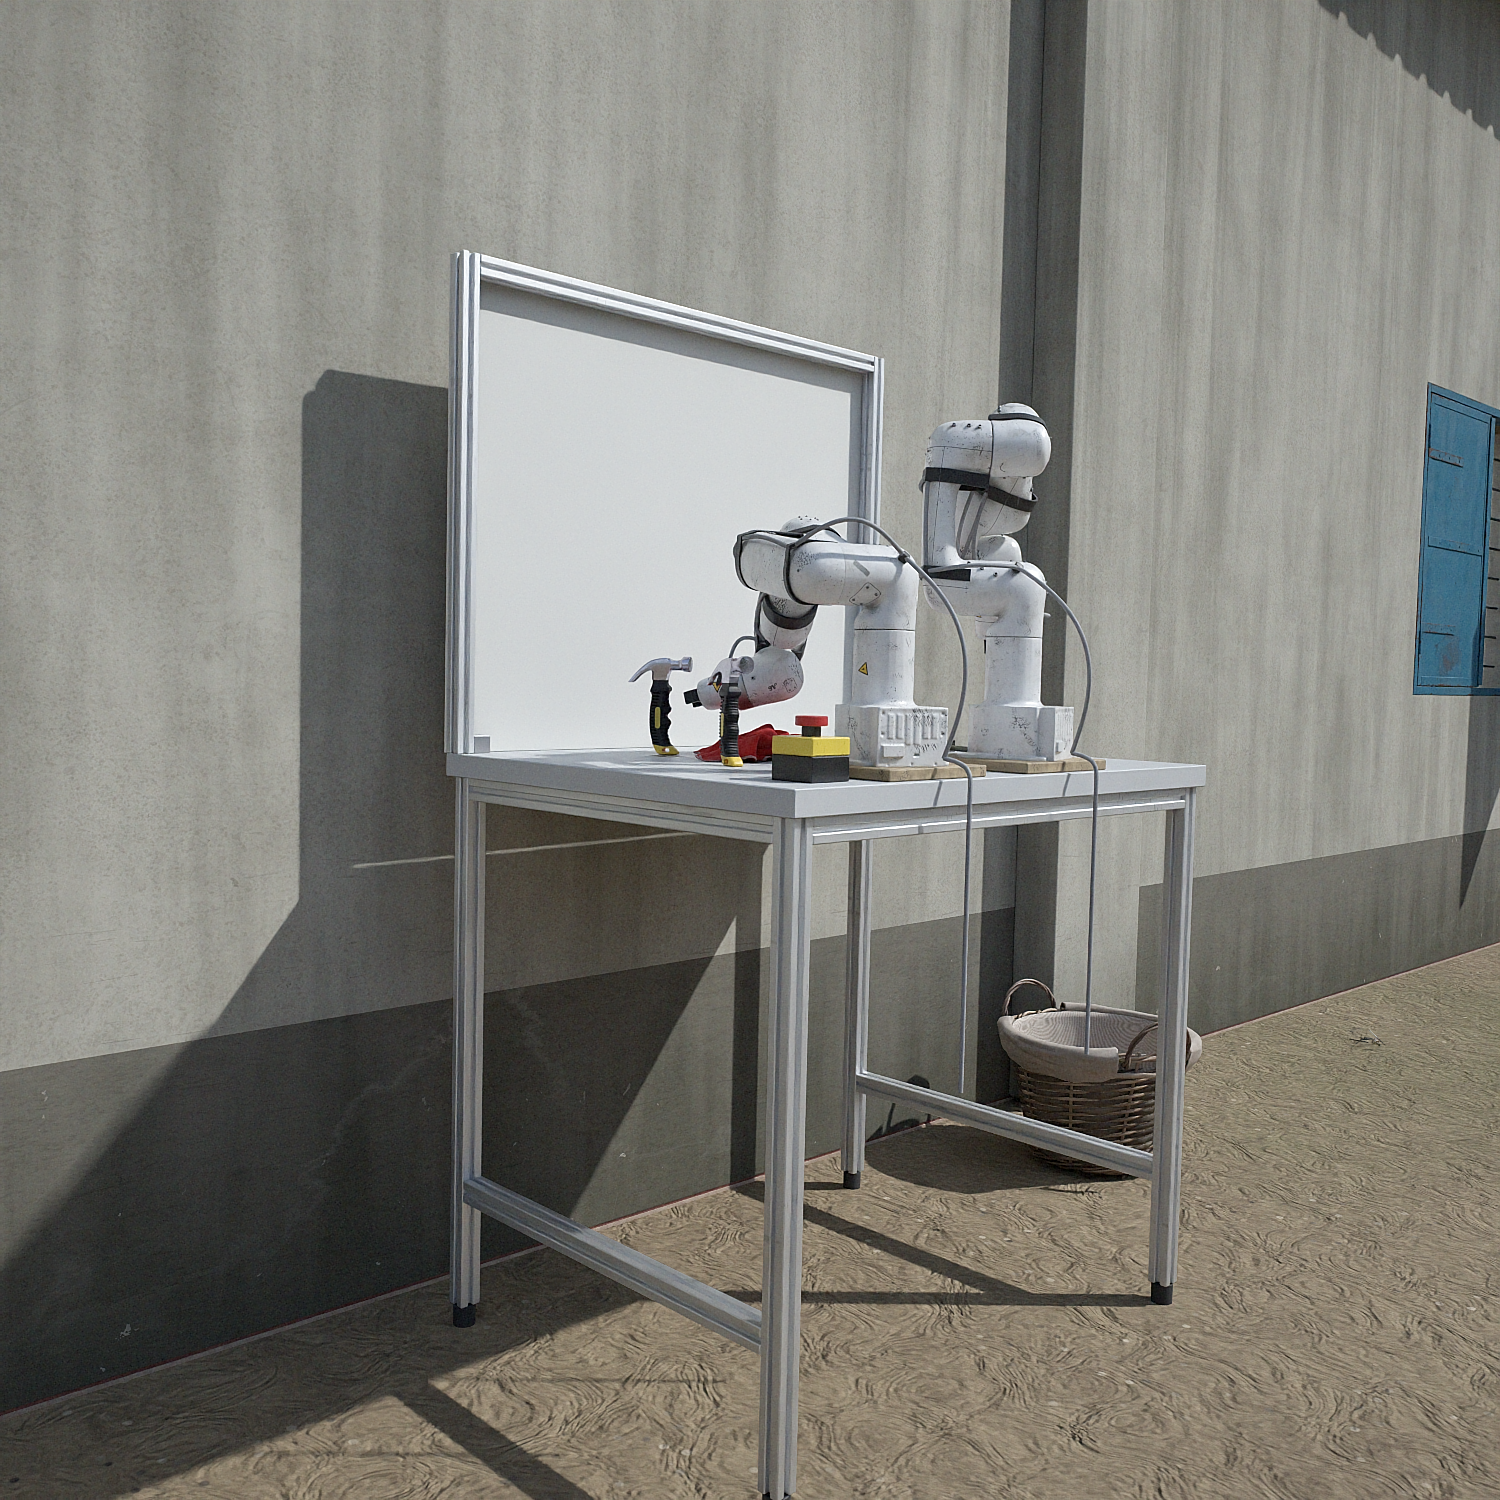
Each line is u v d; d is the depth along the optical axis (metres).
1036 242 3.250
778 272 2.698
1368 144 4.390
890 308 2.921
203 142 1.942
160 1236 1.984
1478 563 5.196
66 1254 1.898
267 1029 2.076
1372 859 4.700
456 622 2.085
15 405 1.798
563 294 2.179
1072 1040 3.118
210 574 1.981
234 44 1.964
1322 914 4.464
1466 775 5.228
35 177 1.800
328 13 2.055
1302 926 4.372
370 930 2.182
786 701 2.610
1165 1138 2.262
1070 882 3.282
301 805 2.093
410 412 2.181
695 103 2.535
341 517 2.112
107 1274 1.936
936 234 3.008
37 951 1.852
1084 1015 3.124
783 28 2.672
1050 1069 2.810
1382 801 4.729
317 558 2.089
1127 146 3.278
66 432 1.842
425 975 2.253
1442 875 5.122
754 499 2.525
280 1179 2.102
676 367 2.383
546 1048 2.423
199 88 1.934
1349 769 4.541
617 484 2.310
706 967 2.668
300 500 2.066
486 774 2.037
